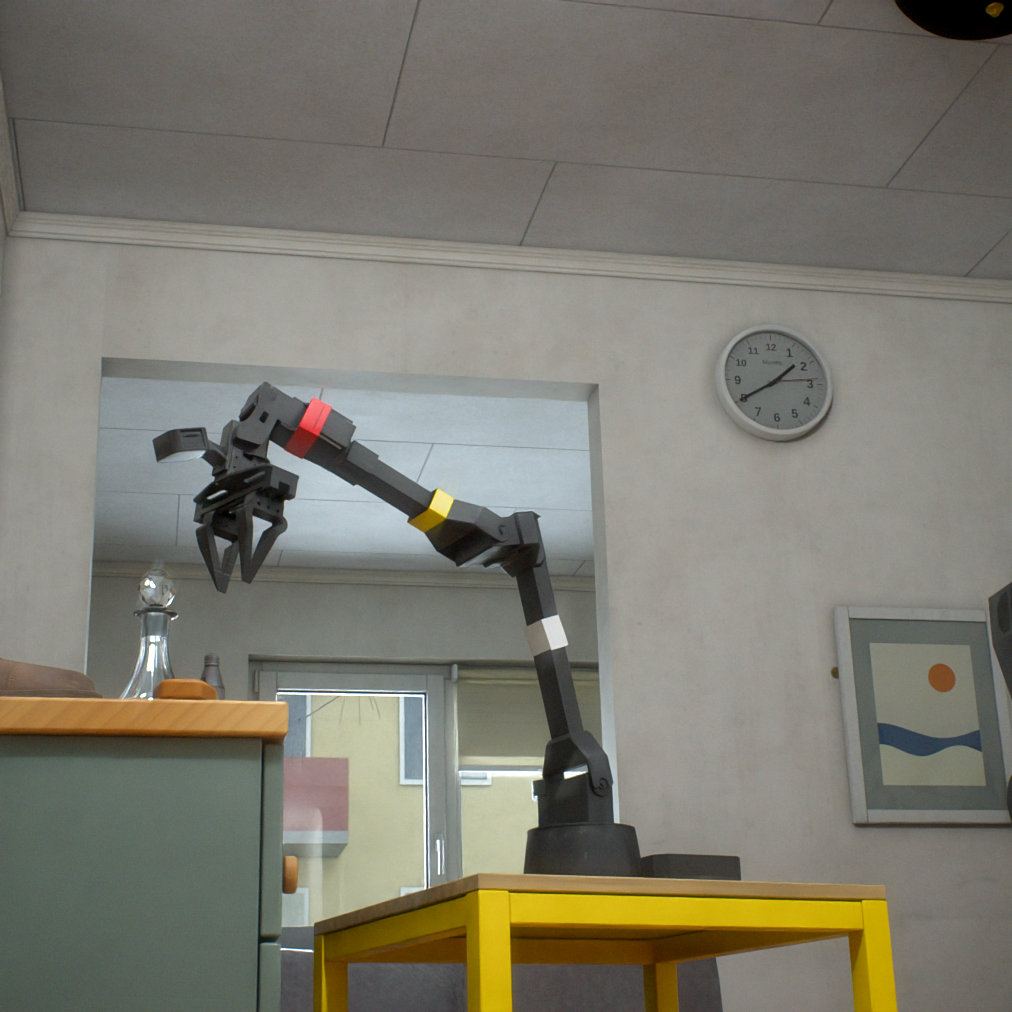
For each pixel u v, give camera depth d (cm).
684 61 357.8
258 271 419.8
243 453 187.3
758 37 350.3
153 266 414.8
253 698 677.9
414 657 685.7
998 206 420.3
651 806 395.1
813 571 422.7
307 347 415.7
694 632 411.3
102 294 409.8
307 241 422.9
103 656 661.5
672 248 436.5
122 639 665.1
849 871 399.4
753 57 357.1
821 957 391.4
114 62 352.5
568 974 296.3
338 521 633.3
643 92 368.4
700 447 427.8
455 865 672.0
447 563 686.3
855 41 352.6
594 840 189.0
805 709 410.4
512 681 699.8
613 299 436.7
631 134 384.3
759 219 423.3
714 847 394.9
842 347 445.3
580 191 407.8
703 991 324.4
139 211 411.2
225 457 185.0
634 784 396.1
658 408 429.0
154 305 411.5
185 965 131.4
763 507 425.8
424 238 427.9
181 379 418.5
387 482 194.5
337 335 418.3
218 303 414.9
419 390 429.0
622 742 398.8
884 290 452.5
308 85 362.4
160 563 674.8
